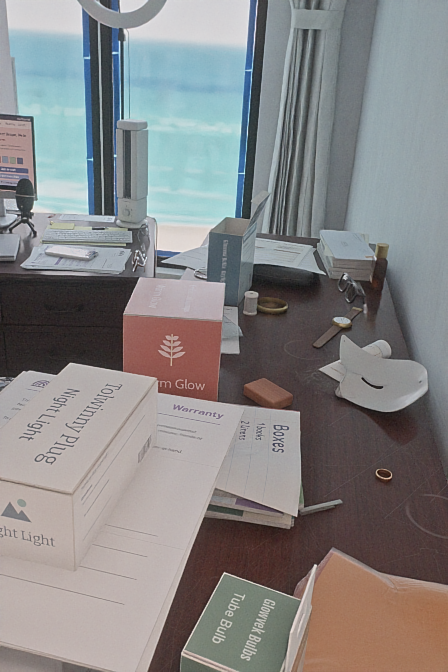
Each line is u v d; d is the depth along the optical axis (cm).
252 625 34.8
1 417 54.3
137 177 221.4
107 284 183.4
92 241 209.4
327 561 65.6
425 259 121.2
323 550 68.6
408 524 73.3
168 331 86.4
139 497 45.9
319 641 56.8
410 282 133.7
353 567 65.4
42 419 43.6
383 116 219.1
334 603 60.8
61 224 223.6
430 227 120.1
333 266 150.7
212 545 68.2
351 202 312.6
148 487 47.0
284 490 69.2
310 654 55.5
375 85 260.9
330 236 164.9
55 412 44.5
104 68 338.7
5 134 211.0
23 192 211.3
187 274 147.4
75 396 46.7
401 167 164.7
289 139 321.3
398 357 113.7
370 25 307.0
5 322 188.3
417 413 96.2
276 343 115.9
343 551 68.7
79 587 38.2
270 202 334.4
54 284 184.5
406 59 179.7
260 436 80.4
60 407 45.2
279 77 321.5
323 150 322.3
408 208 146.8
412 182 145.6
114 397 46.9
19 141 211.6
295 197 339.2
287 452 77.3
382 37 256.0
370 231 217.2
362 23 307.1
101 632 35.4
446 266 104.1
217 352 87.5
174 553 41.1
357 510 74.9
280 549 68.3
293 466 73.7
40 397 46.2
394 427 92.2
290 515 70.7
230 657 32.9
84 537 39.8
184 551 41.4
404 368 103.0
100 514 42.0
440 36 133.4
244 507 69.4
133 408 45.7
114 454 42.8
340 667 54.8
